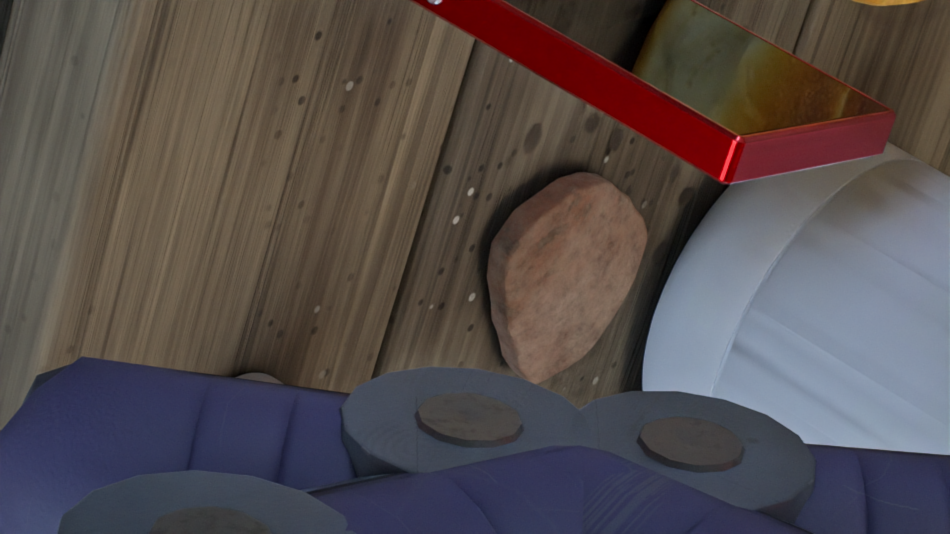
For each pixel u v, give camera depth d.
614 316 0.554
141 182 0.420
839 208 0.542
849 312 0.528
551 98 0.497
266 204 0.447
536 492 0.185
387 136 0.464
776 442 0.198
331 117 0.449
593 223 0.511
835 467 0.196
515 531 0.182
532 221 0.496
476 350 0.520
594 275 0.519
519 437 0.194
